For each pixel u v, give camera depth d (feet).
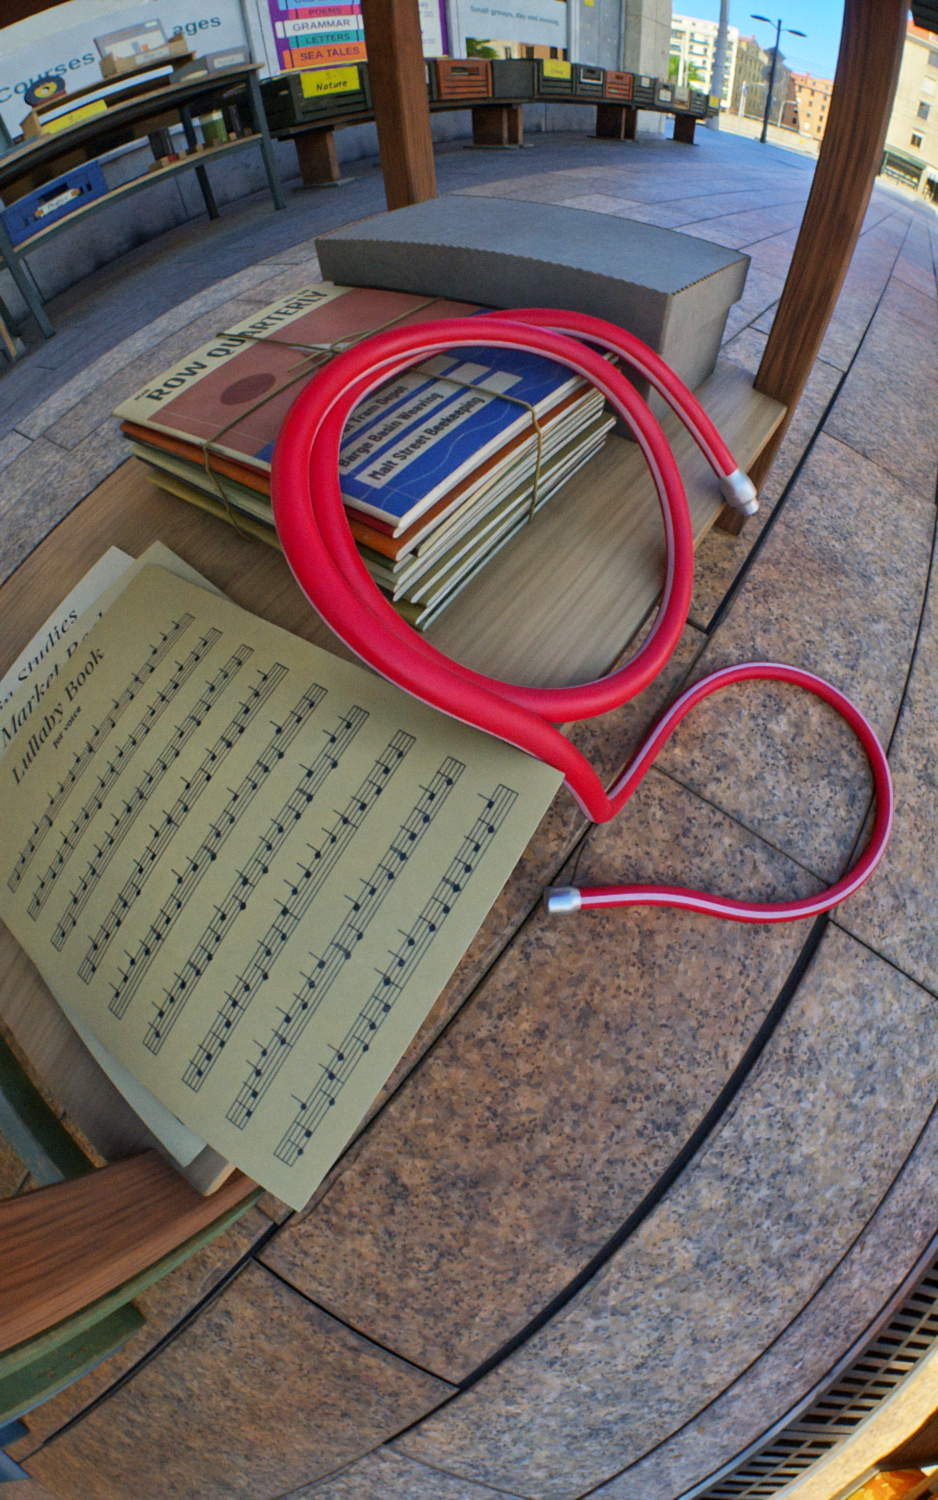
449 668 0.749
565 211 1.015
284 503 0.627
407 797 0.780
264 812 0.779
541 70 4.406
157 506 1.134
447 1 3.546
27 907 0.727
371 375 0.755
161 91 1.862
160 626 0.923
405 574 0.806
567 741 0.809
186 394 0.888
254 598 0.992
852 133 0.417
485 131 5.987
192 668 0.881
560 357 0.775
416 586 0.858
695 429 0.929
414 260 0.943
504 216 0.987
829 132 0.450
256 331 0.985
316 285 1.082
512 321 0.732
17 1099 0.674
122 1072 0.645
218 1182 0.617
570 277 0.815
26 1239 0.283
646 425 0.849
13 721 0.887
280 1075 0.639
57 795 0.803
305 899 0.731
